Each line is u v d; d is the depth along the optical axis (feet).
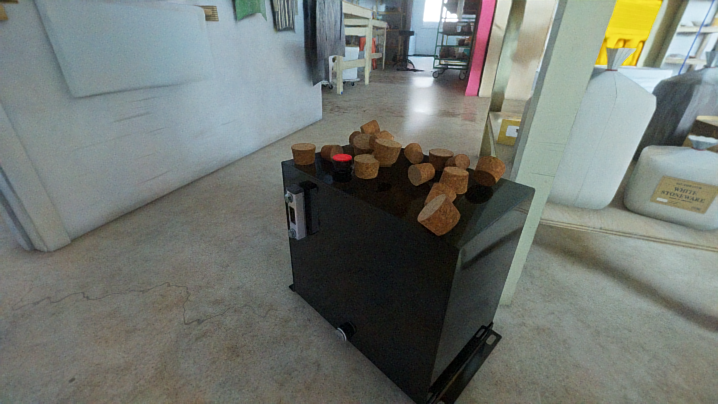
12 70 2.432
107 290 2.445
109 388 1.772
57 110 2.745
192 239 3.088
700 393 1.842
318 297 2.190
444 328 1.398
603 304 2.461
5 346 1.988
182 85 3.903
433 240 1.251
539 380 1.886
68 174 2.906
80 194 3.030
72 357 1.934
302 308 2.338
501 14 10.631
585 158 2.010
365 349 1.941
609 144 1.934
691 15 13.312
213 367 1.902
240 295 2.438
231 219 3.447
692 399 1.809
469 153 5.764
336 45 6.809
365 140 1.984
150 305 2.322
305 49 6.591
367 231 1.544
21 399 1.706
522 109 9.898
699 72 2.660
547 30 10.445
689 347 2.126
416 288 1.417
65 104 2.792
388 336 1.708
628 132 1.878
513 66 11.189
